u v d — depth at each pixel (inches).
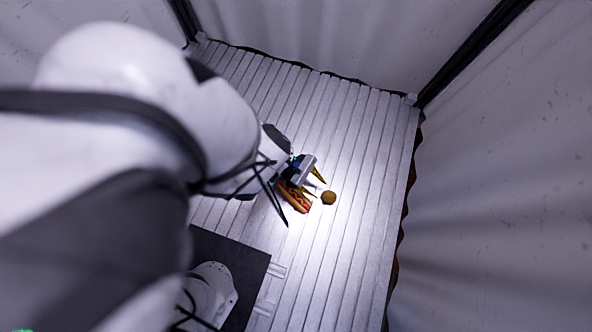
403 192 30.32
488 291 14.82
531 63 17.27
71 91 3.80
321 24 29.59
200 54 38.28
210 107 5.78
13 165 2.90
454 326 16.08
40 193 2.80
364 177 30.98
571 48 14.26
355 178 30.90
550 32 16.92
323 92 35.99
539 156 14.02
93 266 2.54
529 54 18.37
